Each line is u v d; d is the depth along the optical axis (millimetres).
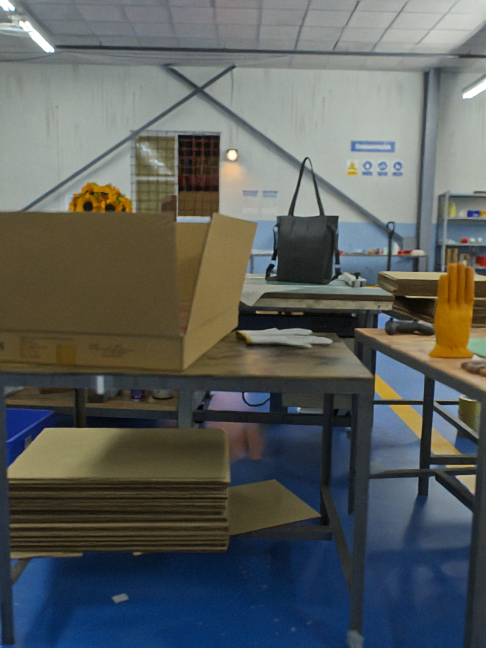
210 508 1495
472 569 1260
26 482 1459
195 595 1588
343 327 2364
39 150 10475
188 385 1293
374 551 1830
